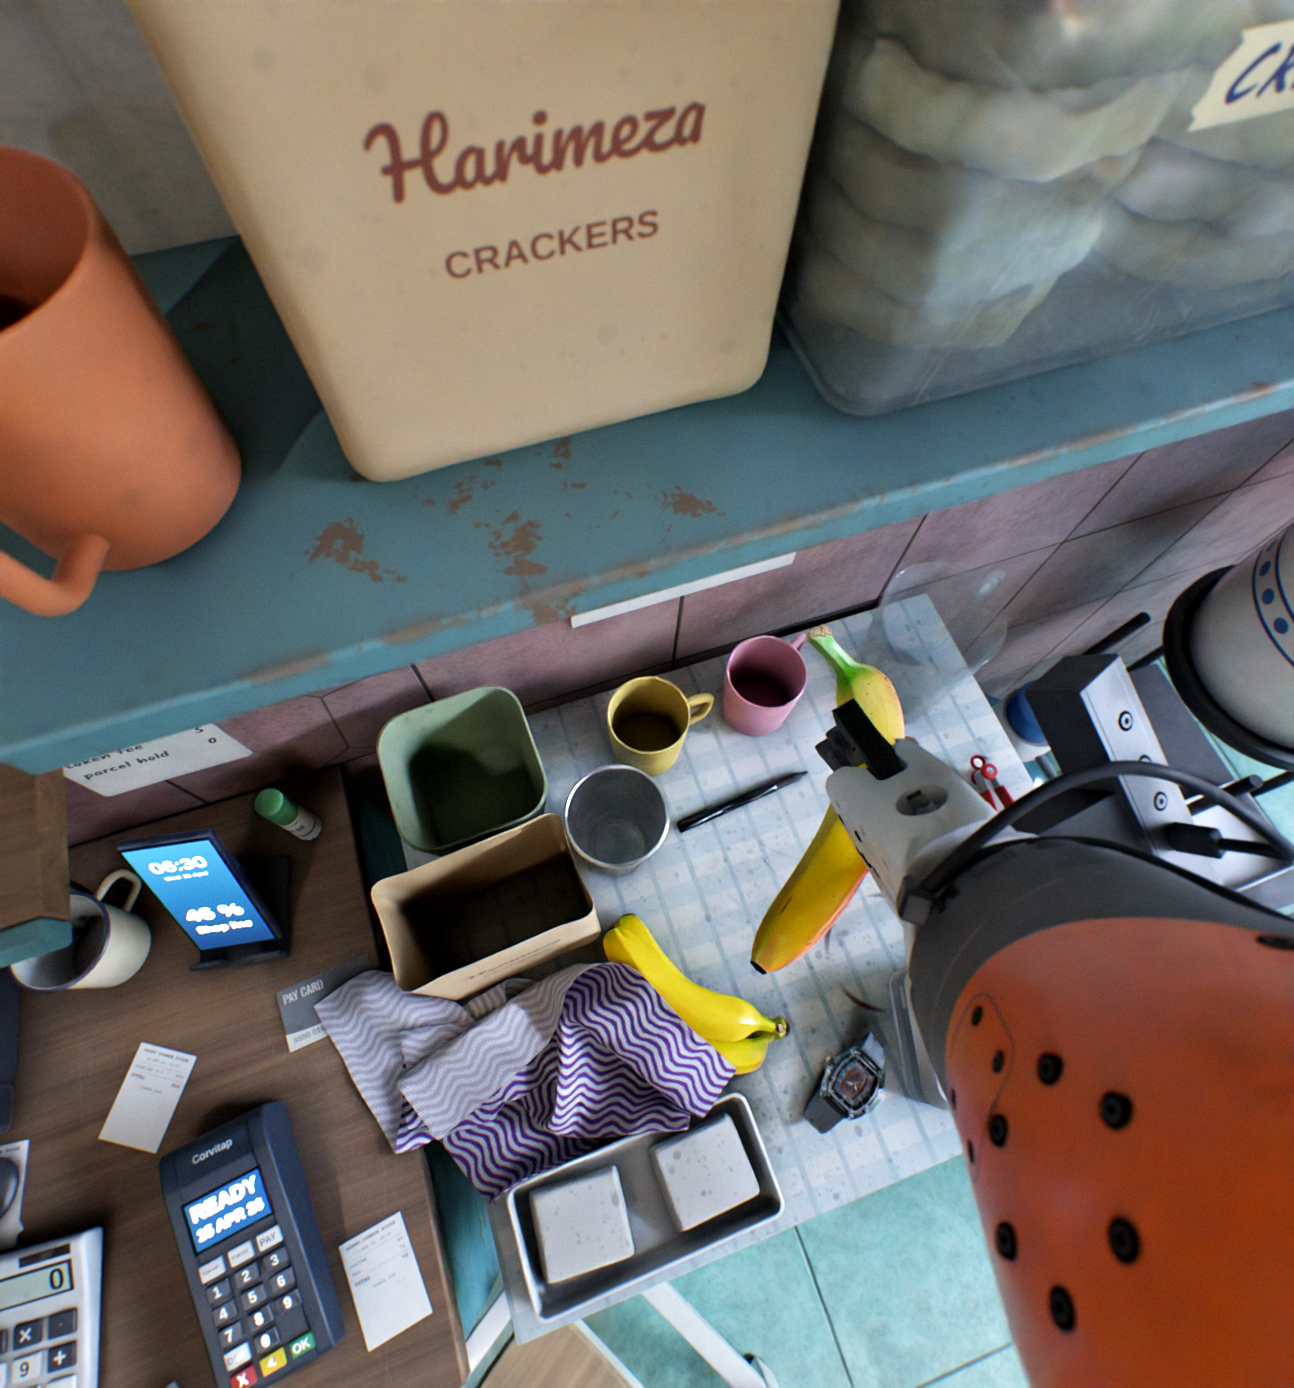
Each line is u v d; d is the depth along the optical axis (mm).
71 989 693
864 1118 664
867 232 254
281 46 147
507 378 237
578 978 673
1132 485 838
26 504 207
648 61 171
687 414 274
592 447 267
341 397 222
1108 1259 136
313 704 667
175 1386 582
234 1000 691
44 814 316
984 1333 1220
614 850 750
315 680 241
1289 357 291
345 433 236
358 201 177
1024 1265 157
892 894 331
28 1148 644
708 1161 627
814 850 431
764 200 210
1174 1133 136
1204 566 1218
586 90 172
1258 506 1043
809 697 821
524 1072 650
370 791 885
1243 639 925
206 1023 684
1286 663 881
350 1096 663
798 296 289
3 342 169
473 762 781
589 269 212
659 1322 1217
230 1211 588
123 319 192
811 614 858
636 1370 1193
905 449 270
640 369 252
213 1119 654
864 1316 1225
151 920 717
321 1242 617
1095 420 277
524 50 161
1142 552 1052
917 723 812
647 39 167
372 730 749
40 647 233
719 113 187
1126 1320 130
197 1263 578
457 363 226
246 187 166
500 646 687
